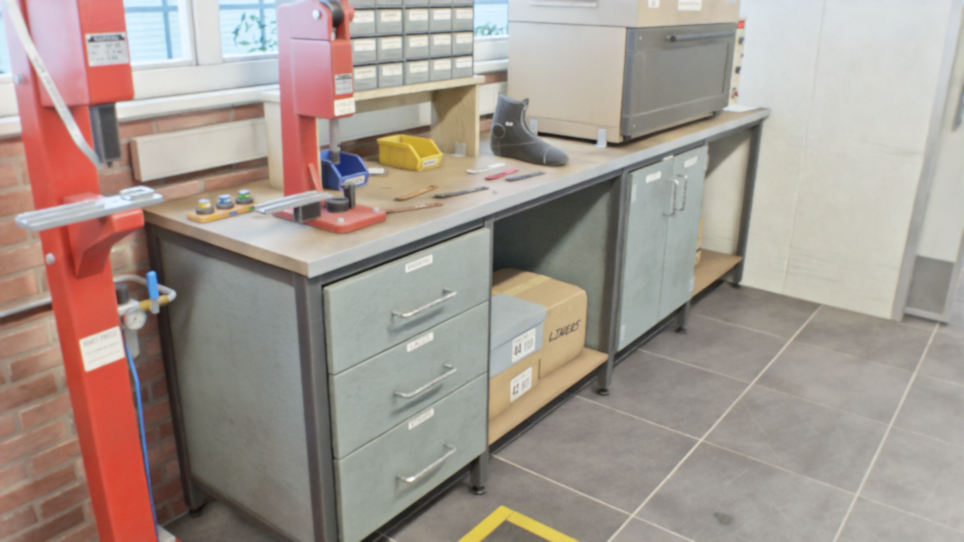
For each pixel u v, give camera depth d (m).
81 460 1.885
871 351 3.224
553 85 2.694
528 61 2.730
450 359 1.966
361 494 1.798
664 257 2.964
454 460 2.085
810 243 3.677
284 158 1.793
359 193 2.005
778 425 2.665
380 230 1.707
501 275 2.822
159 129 1.864
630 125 2.562
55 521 1.862
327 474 1.718
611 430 2.628
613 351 2.813
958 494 2.290
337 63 1.622
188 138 1.887
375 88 2.031
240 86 2.055
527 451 2.503
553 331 2.594
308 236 1.660
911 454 2.495
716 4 2.916
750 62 3.623
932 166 3.266
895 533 2.123
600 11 2.508
